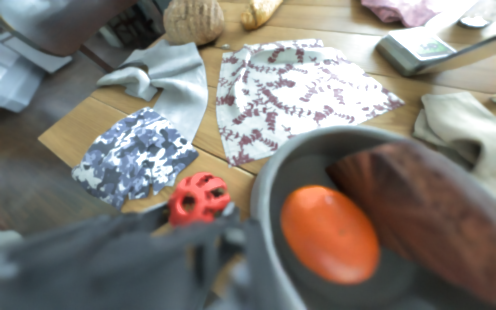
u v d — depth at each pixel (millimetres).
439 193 63
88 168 190
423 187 65
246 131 204
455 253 58
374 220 100
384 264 109
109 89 303
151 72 279
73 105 1551
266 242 55
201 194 107
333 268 72
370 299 102
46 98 1691
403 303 94
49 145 246
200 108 236
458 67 190
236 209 112
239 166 182
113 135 209
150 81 259
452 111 176
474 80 195
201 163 191
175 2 283
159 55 296
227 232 77
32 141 1361
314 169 150
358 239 72
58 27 303
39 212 998
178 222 104
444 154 155
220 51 315
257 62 276
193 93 241
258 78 254
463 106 178
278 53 262
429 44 206
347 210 81
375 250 72
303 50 254
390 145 77
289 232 90
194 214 100
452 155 154
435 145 162
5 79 1590
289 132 194
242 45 315
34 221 971
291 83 238
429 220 62
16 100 1599
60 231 67
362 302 101
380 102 197
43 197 1051
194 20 283
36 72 1900
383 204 85
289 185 146
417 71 196
